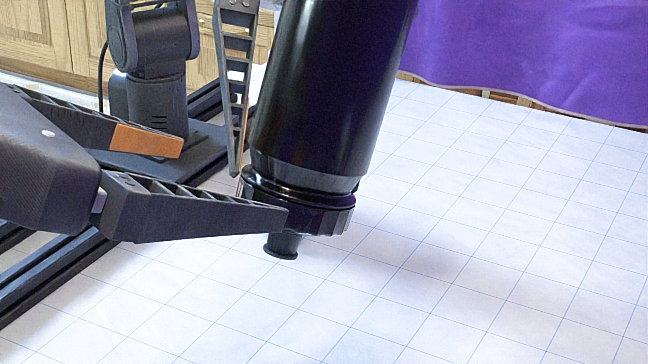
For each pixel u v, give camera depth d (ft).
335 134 1.700
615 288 2.922
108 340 2.640
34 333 2.659
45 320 2.712
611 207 3.361
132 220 1.310
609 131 3.913
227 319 2.737
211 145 3.448
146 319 2.728
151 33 3.166
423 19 4.223
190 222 1.408
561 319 2.776
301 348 2.630
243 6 1.904
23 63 11.026
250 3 1.909
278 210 1.573
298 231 1.748
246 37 1.896
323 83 1.673
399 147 3.737
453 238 3.154
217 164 3.498
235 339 2.658
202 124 3.602
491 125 3.937
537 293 2.889
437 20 4.146
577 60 3.938
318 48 1.663
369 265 3.000
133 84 3.266
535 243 3.139
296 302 2.818
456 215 3.286
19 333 2.658
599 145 3.796
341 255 3.047
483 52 4.175
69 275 2.874
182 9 3.244
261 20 8.966
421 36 4.265
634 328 2.747
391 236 3.155
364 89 1.693
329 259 3.025
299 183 1.734
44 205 1.263
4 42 10.714
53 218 1.277
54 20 10.208
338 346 2.642
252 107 3.797
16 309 2.696
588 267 3.021
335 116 1.690
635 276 2.983
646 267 3.029
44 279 2.773
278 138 1.715
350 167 1.741
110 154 3.367
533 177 3.544
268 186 1.746
